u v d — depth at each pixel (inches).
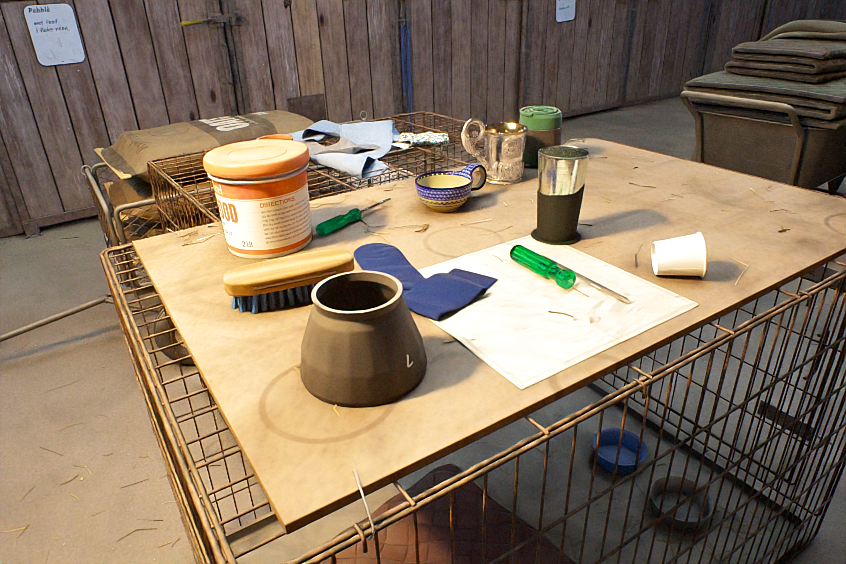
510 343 26.42
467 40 173.71
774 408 52.96
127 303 32.28
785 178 98.12
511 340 26.63
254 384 24.40
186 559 52.94
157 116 131.77
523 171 49.56
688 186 44.79
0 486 61.46
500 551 48.12
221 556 17.68
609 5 197.58
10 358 83.33
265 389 24.07
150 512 57.87
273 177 33.36
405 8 158.72
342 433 21.57
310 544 53.29
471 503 53.07
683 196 42.84
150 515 57.54
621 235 36.87
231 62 138.84
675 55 230.57
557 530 53.72
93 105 123.88
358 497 19.30
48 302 98.19
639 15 210.97
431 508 52.82
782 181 98.75
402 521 51.36
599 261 33.56
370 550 48.72
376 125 66.40
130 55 124.43
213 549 17.95
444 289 29.92
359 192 46.09
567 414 67.91
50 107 119.79
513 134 44.41
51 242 122.01
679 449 62.14
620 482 26.31
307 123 79.71
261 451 20.87
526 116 48.66
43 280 105.85
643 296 29.80
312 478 19.65
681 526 52.70
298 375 24.86
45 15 113.45
